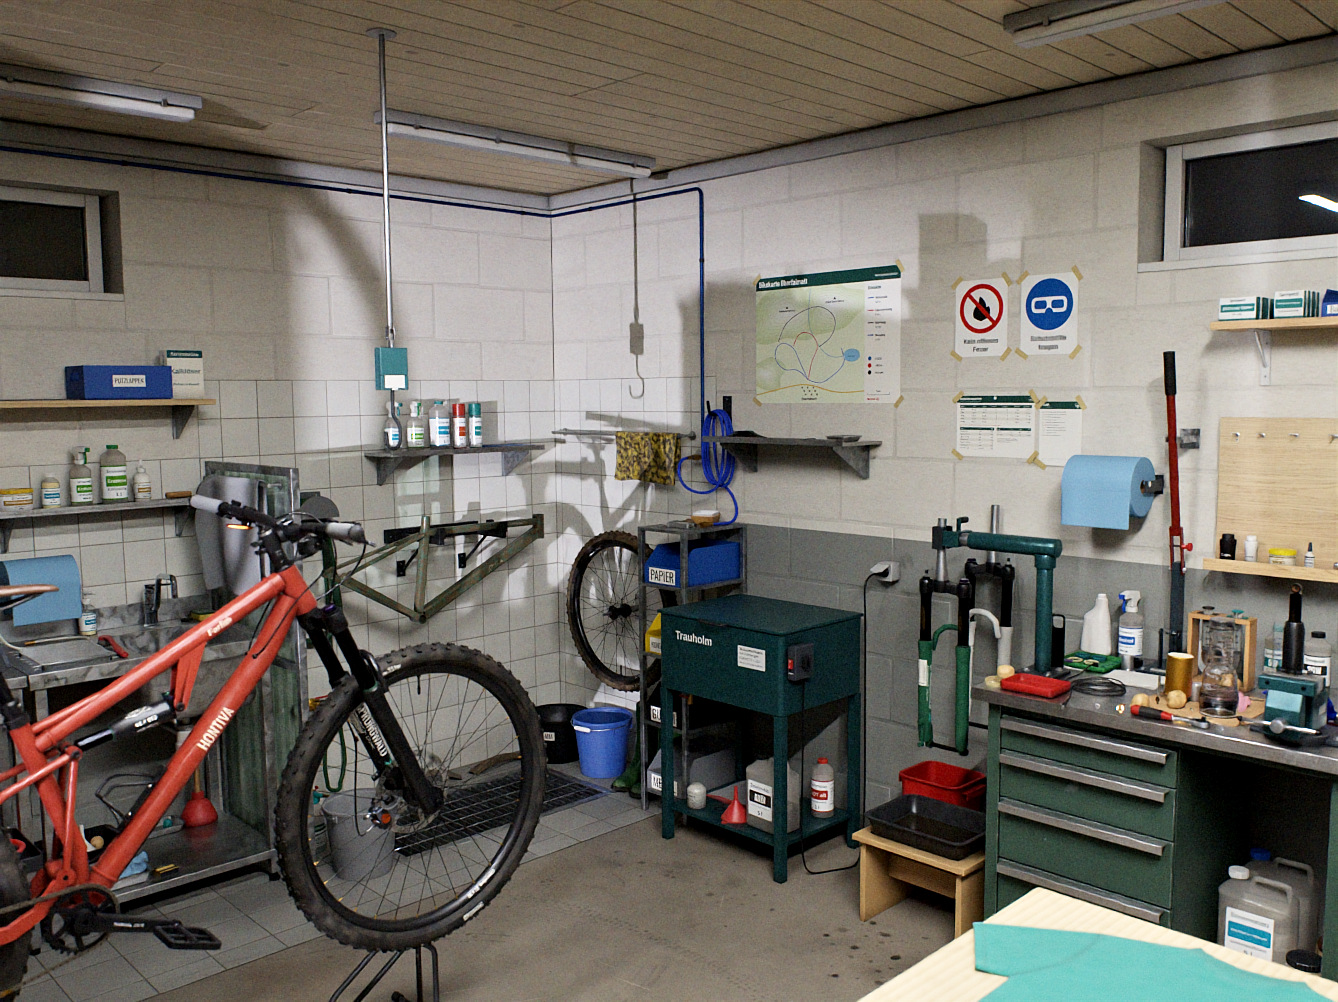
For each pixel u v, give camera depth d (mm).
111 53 3116
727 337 4720
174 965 3462
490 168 4785
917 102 3752
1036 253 3709
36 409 3959
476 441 5132
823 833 4477
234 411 4458
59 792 2118
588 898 3916
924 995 1649
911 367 4088
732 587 4808
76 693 4111
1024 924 1866
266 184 4488
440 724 5228
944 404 4001
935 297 3994
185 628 4218
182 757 2274
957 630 3639
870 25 2959
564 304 5464
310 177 4573
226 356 4421
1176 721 2864
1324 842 3212
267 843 4070
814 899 3892
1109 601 3621
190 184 4280
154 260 4206
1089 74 3425
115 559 4178
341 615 2422
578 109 3808
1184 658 2981
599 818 4659
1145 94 3383
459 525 4892
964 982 1684
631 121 3990
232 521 4069
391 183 4830
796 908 3825
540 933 3662
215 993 3298
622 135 4200
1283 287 3181
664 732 4394
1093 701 3058
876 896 3758
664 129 4111
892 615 4230
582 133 4160
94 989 3320
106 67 3243
